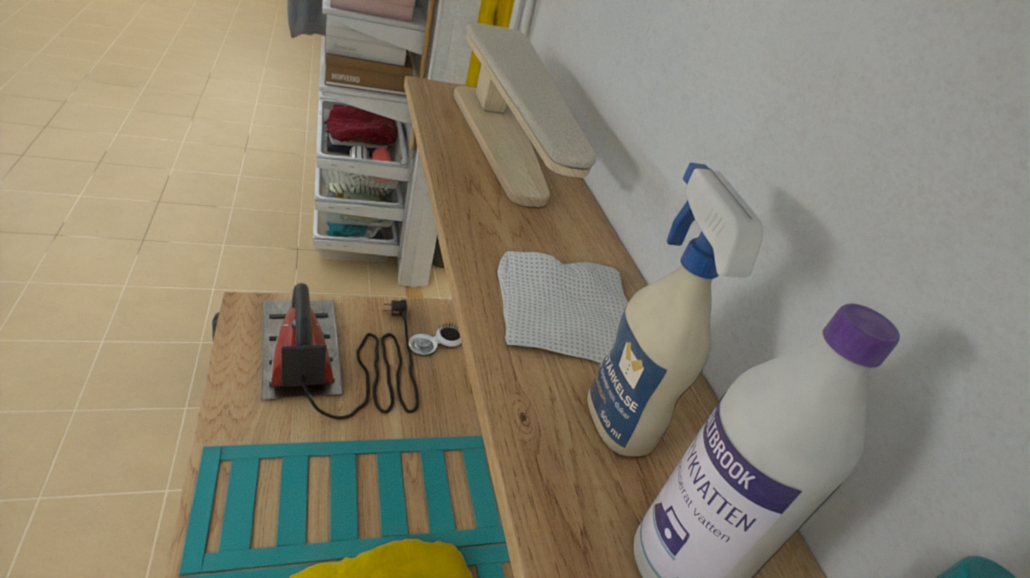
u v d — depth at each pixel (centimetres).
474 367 58.8
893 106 45.9
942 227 41.9
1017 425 37.0
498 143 97.0
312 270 288.6
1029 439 36.4
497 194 87.0
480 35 100.8
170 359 228.7
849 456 33.9
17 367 210.5
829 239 51.1
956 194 41.1
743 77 62.3
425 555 94.8
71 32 426.6
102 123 344.7
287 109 413.8
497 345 62.0
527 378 59.3
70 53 401.6
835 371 32.8
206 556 91.2
